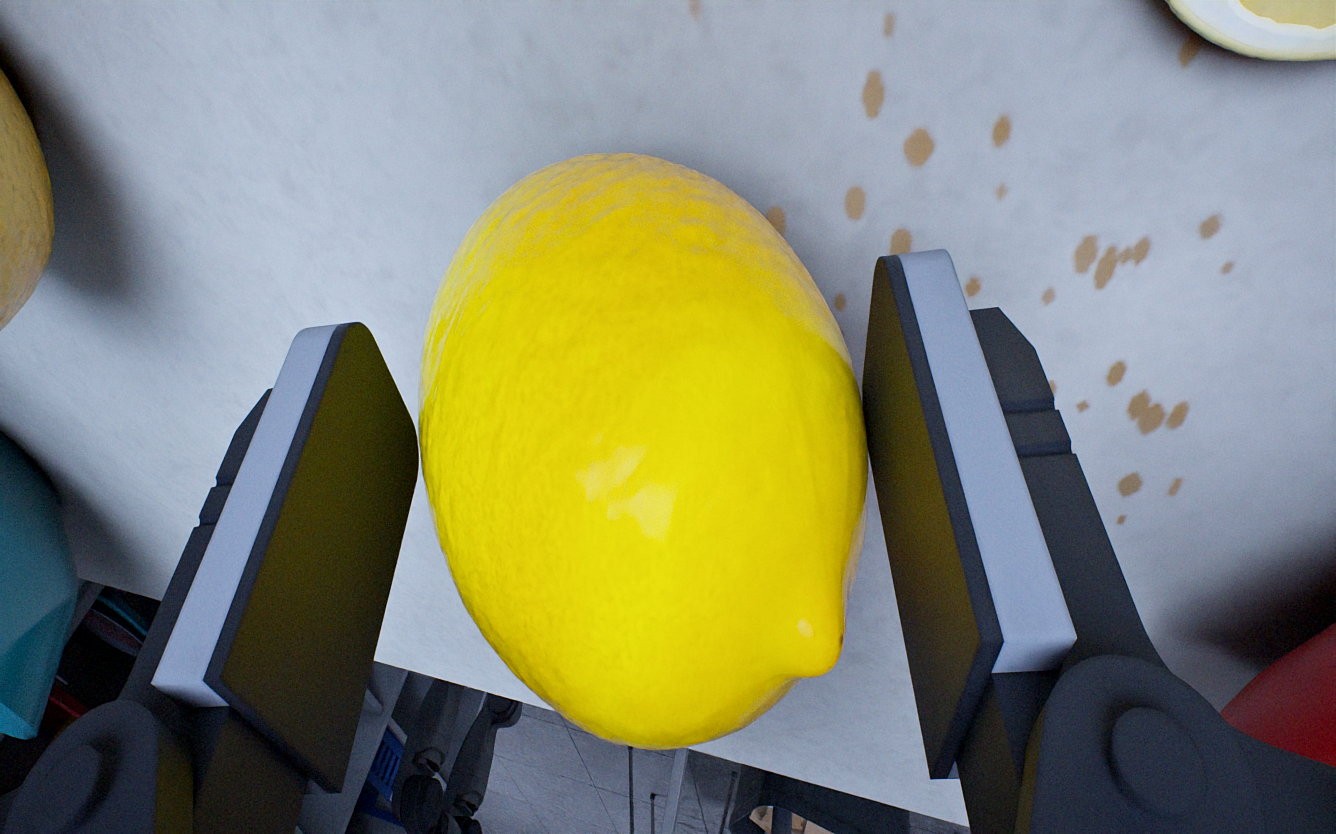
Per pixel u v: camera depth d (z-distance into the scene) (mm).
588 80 106
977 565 52
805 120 100
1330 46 72
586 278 72
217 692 59
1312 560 122
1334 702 101
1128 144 90
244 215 150
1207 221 93
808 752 236
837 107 98
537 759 3574
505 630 77
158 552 310
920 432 62
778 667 72
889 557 77
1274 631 136
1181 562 132
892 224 106
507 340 73
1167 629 145
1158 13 80
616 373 67
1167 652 149
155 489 264
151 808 51
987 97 91
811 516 70
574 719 79
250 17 118
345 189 136
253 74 125
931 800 231
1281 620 133
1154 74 84
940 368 63
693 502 65
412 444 95
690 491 65
